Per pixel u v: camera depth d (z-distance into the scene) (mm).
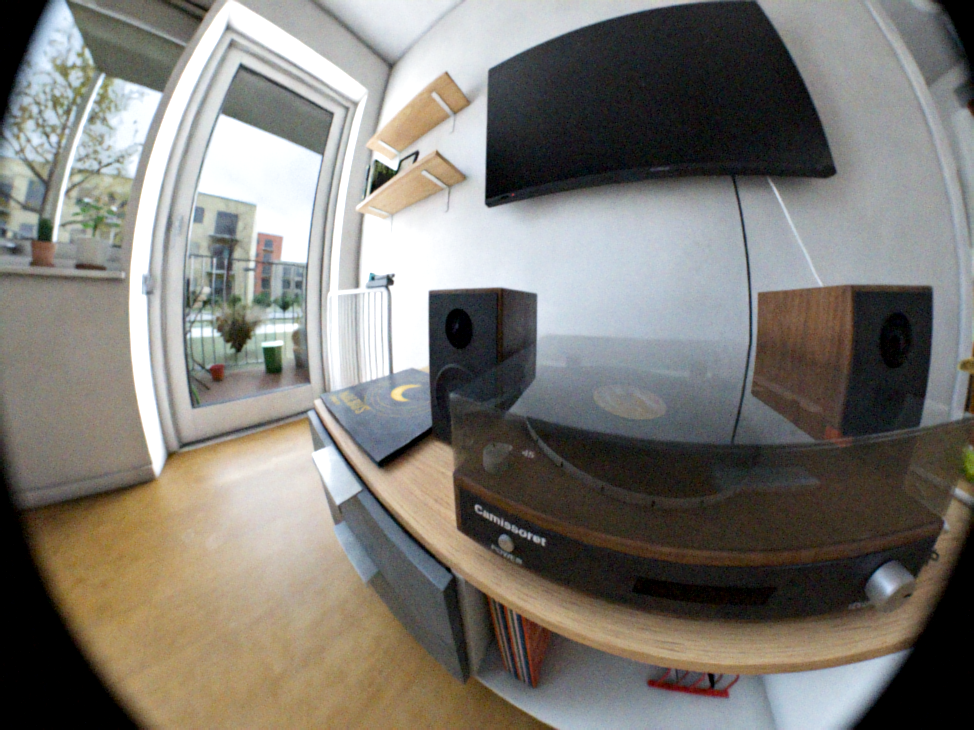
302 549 293
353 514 214
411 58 1013
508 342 269
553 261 527
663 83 300
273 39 477
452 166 618
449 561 129
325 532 372
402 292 874
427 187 726
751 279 273
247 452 509
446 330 295
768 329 171
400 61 1104
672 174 324
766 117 181
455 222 711
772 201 233
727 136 241
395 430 304
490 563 126
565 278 511
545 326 537
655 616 60
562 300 514
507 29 606
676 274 370
